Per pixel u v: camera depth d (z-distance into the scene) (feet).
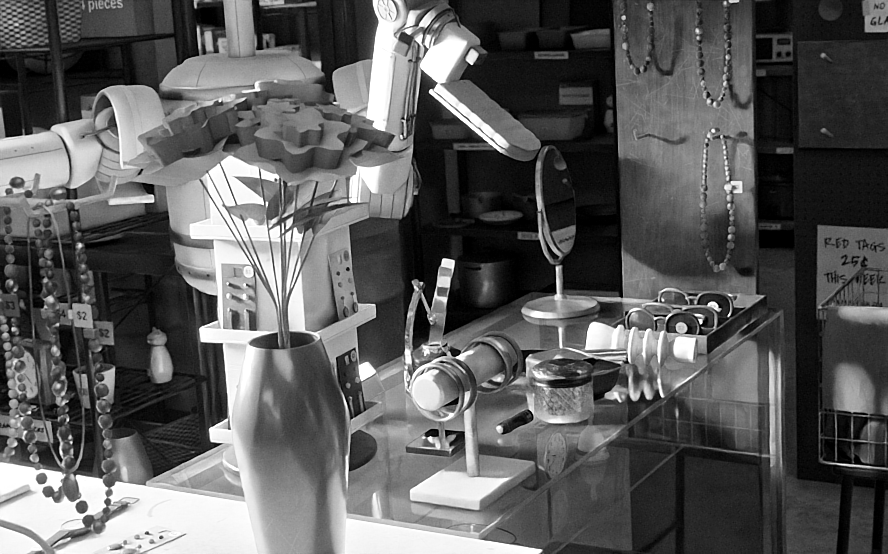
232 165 6.375
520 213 20.443
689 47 8.857
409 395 7.603
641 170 9.175
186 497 6.387
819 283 14.198
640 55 9.020
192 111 4.889
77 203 4.392
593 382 7.315
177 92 9.117
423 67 7.382
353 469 6.582
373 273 14.623
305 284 6.374
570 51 18.912
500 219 20.102
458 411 5.947
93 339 4.389
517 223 20.408
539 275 21.455
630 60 8.947
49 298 4.441
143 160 4.996
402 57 7.513
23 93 15.124
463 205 21.061
